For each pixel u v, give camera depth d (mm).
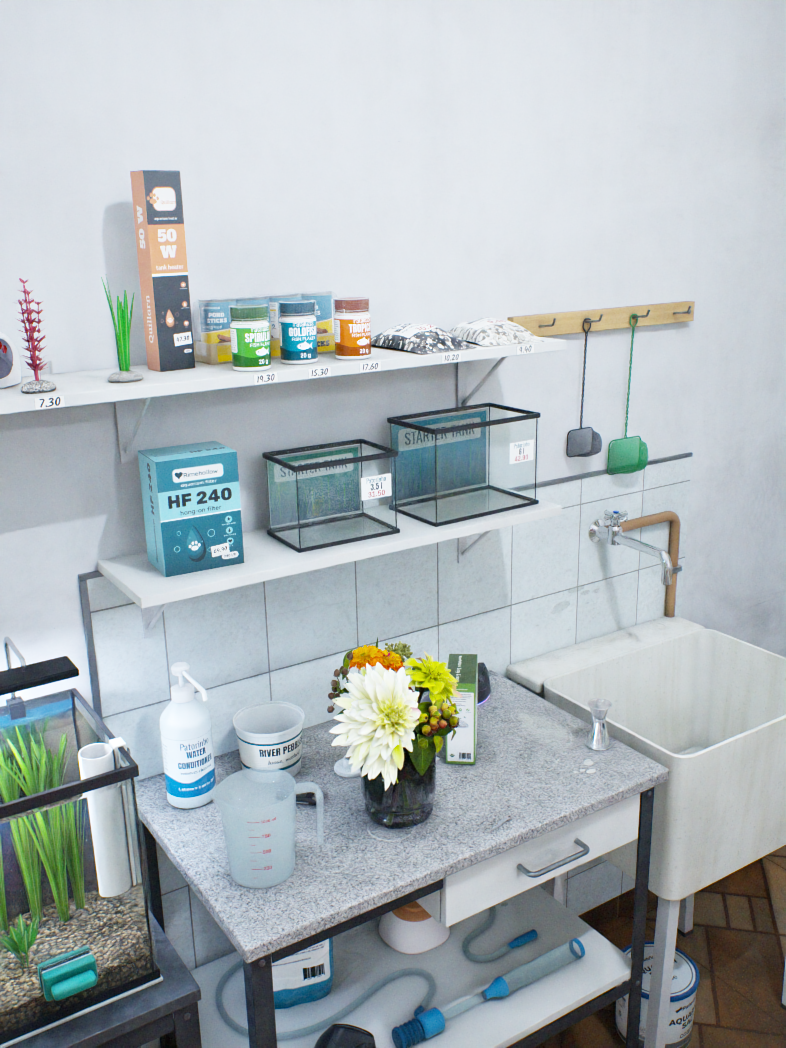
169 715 1723
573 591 2366
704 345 2421
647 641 2405
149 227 1530
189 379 1513
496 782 1822
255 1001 1475
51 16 1490
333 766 1887
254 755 1815
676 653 2434
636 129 2148
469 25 1871
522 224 2044
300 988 1894
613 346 2260
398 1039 1790
